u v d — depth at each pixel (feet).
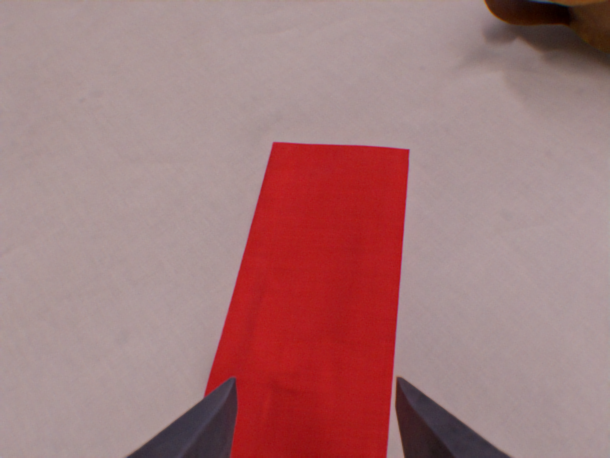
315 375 0.538
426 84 0.834
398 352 0.590
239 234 0.685
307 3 0.965
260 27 0.929
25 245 0.685
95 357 0.597
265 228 0.651
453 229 0.680
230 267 0.657
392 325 0.567
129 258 0.669
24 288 0.650
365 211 0.649
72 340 0.609
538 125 0.777
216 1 0.978
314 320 0.575
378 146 0.706
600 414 0.546
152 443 0.277
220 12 0.958
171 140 0.782
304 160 0.702
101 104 0.831
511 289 0.629
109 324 0.619
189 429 0.294
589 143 0.755
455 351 0.589
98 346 0.604
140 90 0.847
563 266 0.644
